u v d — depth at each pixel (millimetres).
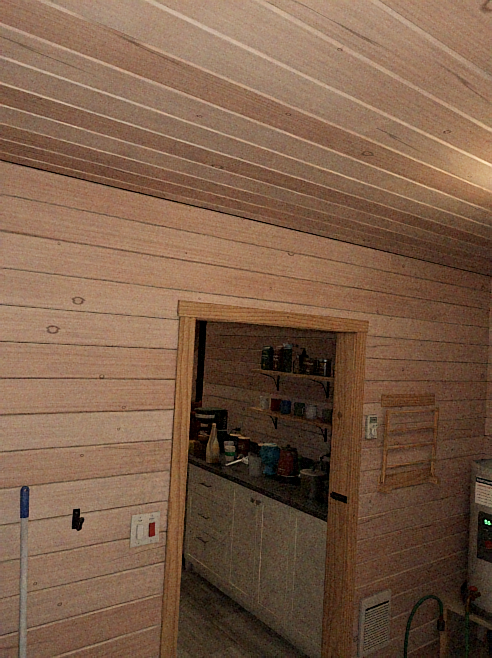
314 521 3013
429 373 3062
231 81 1096
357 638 2698
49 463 1765
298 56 986
